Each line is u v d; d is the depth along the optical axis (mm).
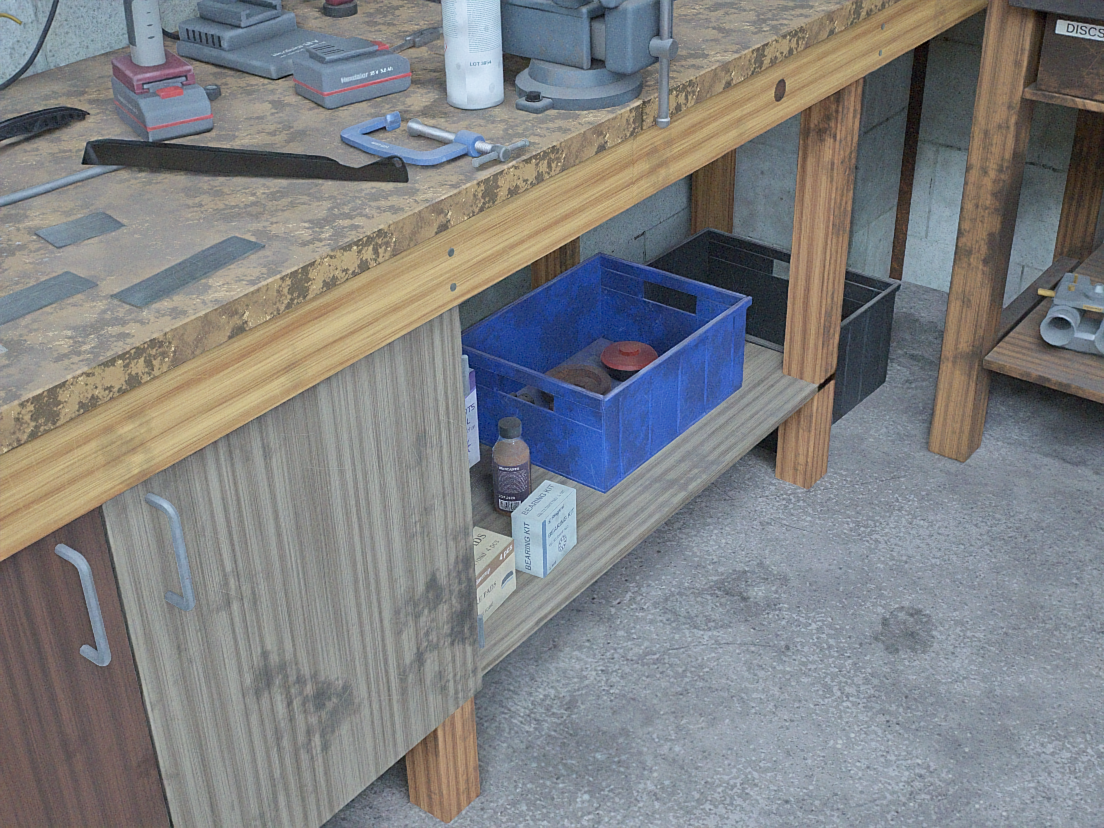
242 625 1415
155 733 1363
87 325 1191
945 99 3016
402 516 1571
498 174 1474
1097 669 2126
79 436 1159
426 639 1682
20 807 1254
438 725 1761
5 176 1488
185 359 1209
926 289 3223
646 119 1665
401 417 1516
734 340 2347
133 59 1583
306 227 1356
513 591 1968
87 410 1142
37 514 1149
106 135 1588
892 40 2164
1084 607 2250
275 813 1551
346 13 1973
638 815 1901
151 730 1362
